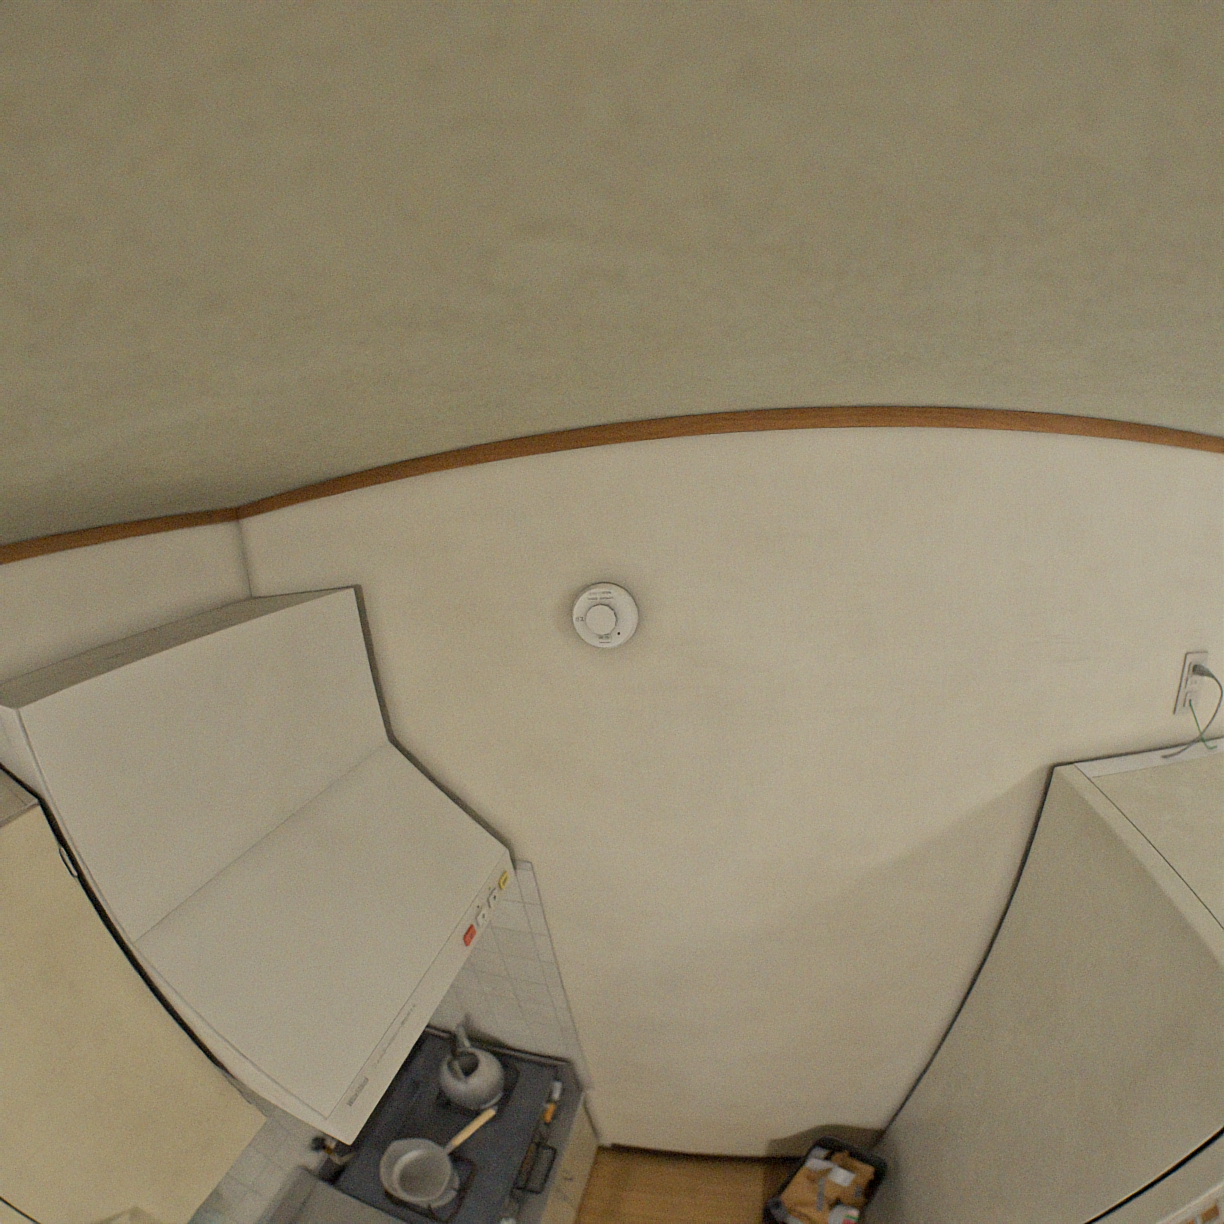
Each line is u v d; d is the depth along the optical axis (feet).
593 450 2.560
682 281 0.780
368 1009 1.835
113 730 1.409
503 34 0.212
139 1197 0.675
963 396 1.755
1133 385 1.102
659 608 2.709
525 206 0.494
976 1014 2.649
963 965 2.901
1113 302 0.580
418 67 0.230
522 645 2.943
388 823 2.757
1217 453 1.627
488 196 0.458
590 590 2.735
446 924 2.504
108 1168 0.646
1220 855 1.192
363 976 1.953
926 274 0.675
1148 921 1.263
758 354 1.292
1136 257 0.400
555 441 2.547
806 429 2.300
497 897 3.008
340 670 2.822
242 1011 1.428
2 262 0.192
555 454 2.607
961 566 2.286
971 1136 2.029
